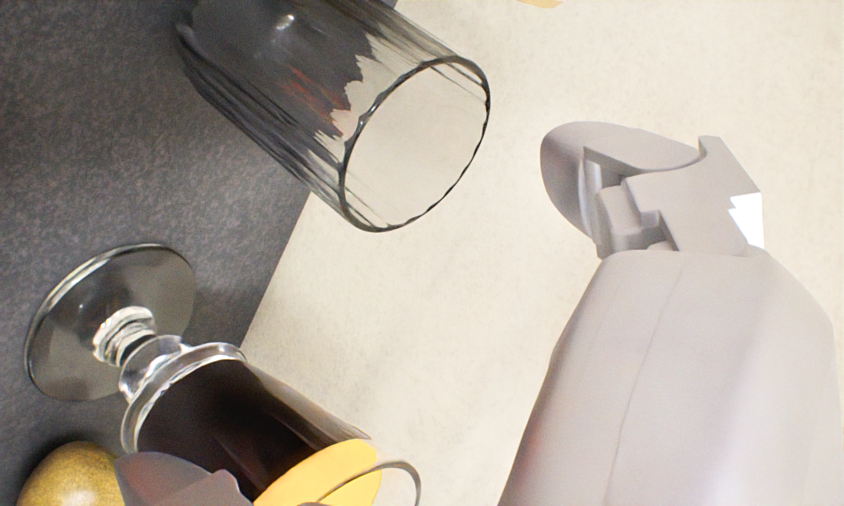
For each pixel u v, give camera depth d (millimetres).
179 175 455
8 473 486
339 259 526
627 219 213
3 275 422
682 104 421
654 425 150
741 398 150
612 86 438
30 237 420
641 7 430
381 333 512
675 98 422
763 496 145
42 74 383
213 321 523
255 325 560
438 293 492
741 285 170
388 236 508
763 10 401
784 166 398
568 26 449
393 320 507
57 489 472
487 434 478
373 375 515
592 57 443
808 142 393
